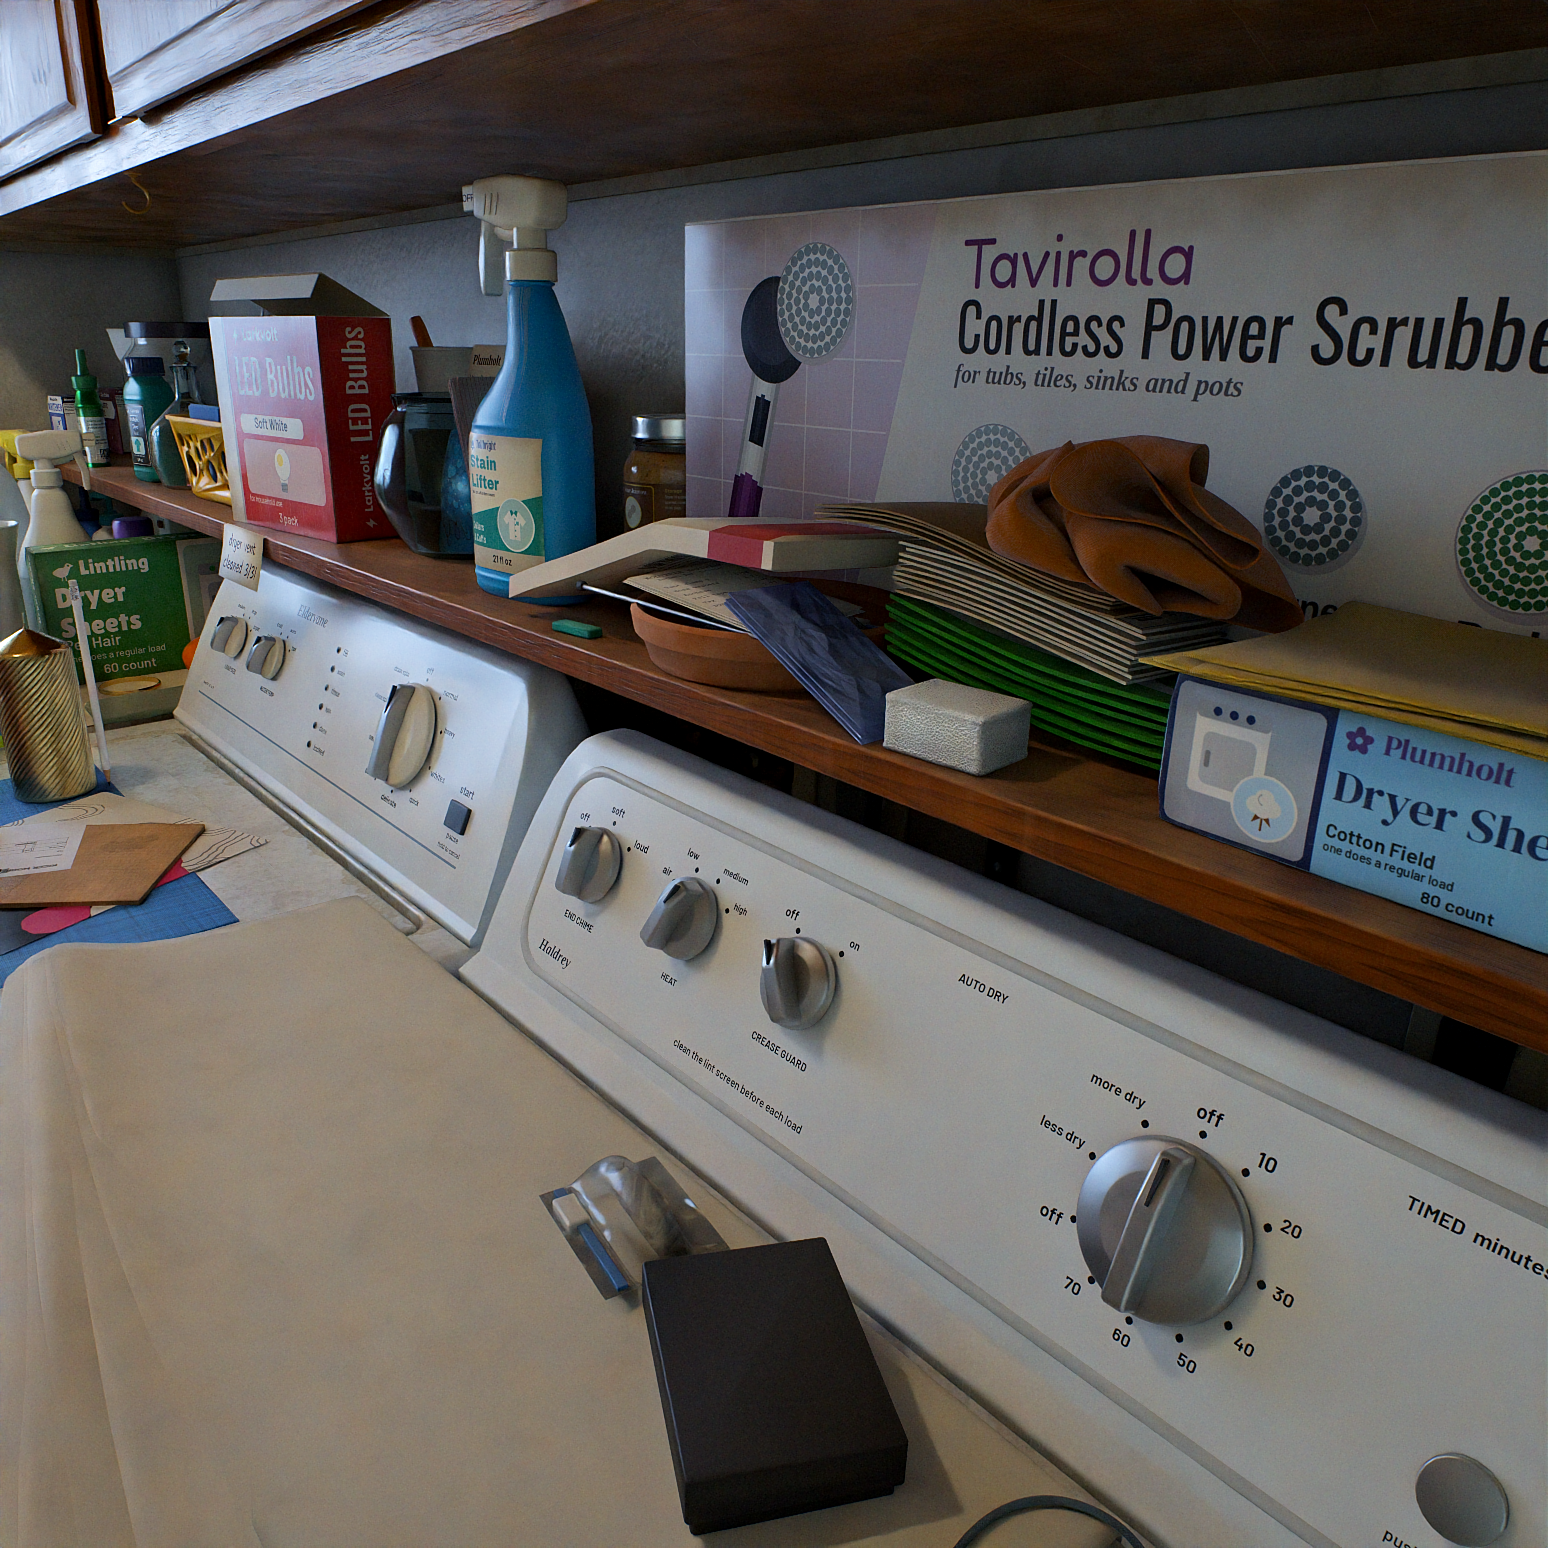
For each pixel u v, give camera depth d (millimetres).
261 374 1035
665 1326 447
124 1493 403
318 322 958
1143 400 557
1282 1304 407
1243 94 565
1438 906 375
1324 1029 435
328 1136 592
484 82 591
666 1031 641
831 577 739
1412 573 485
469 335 1173
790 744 564
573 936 713
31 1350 448
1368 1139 400
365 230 1289
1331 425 496
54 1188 532
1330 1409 390
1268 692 394
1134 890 434
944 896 542
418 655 936
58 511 1398
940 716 499
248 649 1176
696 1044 624
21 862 908
